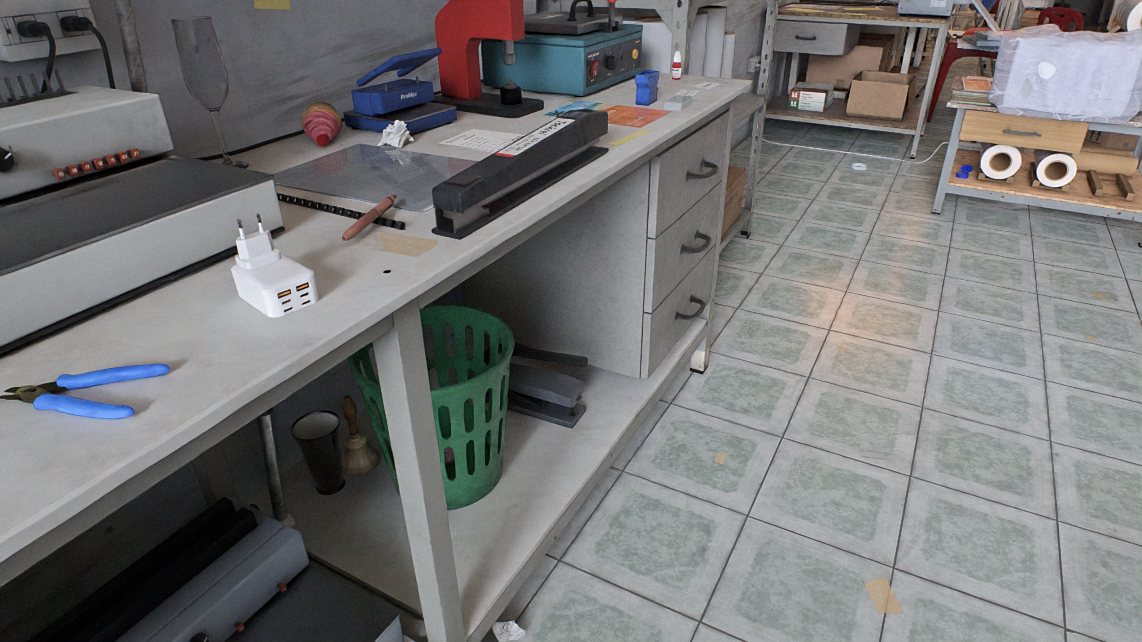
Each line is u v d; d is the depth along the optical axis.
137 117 0.792
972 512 1.475
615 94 1.476
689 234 1.533
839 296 2.355
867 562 1.363
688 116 1.295
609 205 1.362
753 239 2.795
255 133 1.208
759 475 1.588
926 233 2.835
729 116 1.593
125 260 0.643
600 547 1.408
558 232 1.453
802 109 4.063
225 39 1.116
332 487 1.290
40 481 0.442
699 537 1.428
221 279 0.704
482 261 0.833
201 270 0.724
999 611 1.257
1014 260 2.597
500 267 1.578
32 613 1.050
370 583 1.117
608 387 1.592
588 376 1.632
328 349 0.598
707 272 1.739
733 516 1.478
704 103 1.392
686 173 1.417
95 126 0.754
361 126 1.221
